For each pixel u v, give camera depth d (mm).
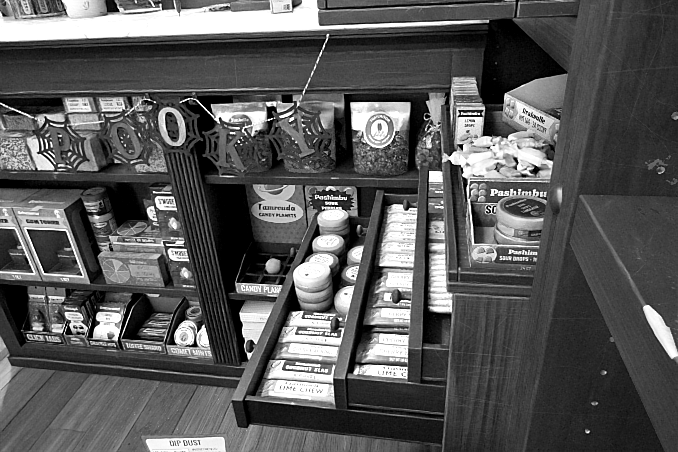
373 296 776
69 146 1181
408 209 914
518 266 481
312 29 942
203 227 1259
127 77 1094
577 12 354
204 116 1268
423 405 600
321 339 772
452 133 822
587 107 311
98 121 1140
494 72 1143
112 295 1659
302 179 1165
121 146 1164
